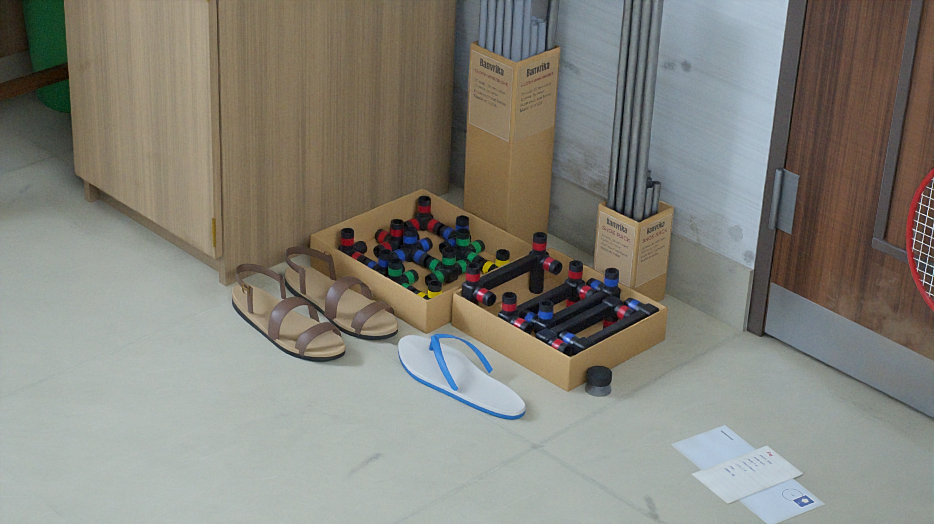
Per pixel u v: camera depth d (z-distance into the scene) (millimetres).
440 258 3298
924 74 2739
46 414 2869
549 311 3015
